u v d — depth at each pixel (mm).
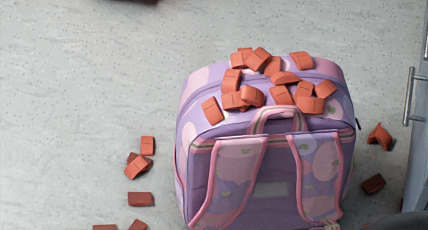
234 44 2390
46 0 2451
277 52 2380
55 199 2143
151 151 2202
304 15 2446
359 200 2162
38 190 2154
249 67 1803
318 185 1900
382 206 2155
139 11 2439
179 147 1891
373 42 2405
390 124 2274
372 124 2273
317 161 1840
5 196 2143
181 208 2045
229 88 1792
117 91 2305
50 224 2109
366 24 2436
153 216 2127
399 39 2413
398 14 2456
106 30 2403
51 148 2214
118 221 2118
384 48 2396
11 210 2125
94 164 2194
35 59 2349
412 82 1939
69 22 2414
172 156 2211
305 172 1864
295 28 2422
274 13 2447
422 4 2477
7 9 2432
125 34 2398
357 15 2451
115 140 2230
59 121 2254
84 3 2448
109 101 2288
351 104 1879
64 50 2366
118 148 2219
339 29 2424
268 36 2406
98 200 2145
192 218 2024
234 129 1776
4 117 2256
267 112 1740
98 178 2175
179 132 1875
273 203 2004
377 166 2211
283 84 1788
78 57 2356
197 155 1830
